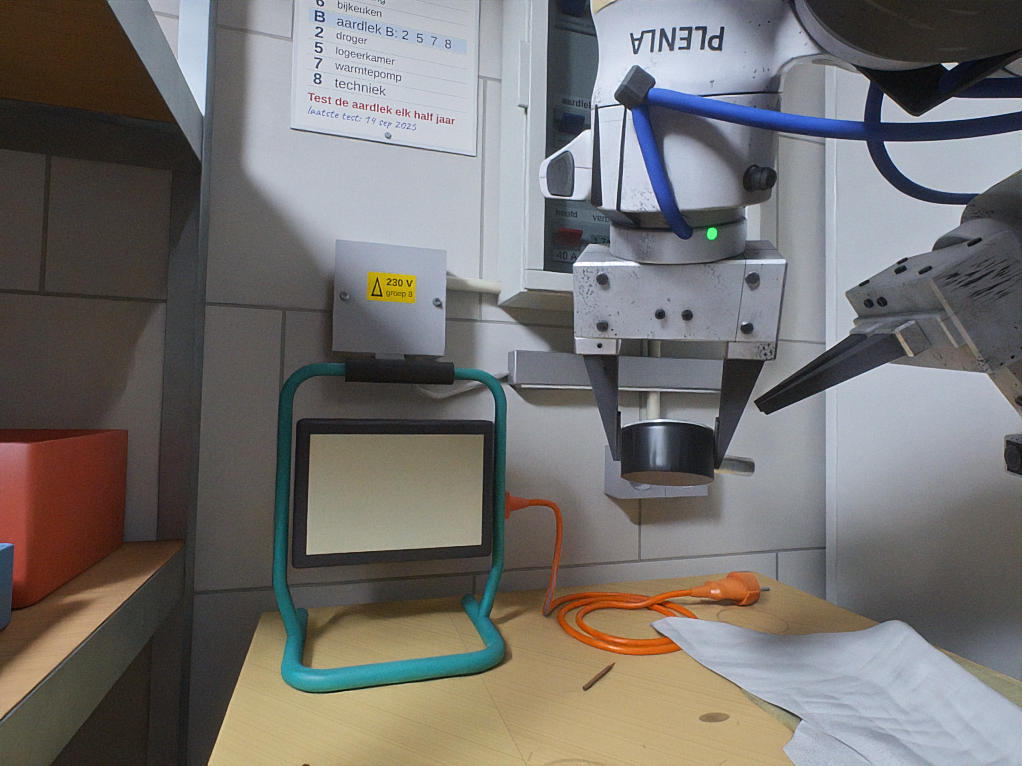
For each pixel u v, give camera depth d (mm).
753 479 781
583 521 703
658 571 732
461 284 644
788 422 801
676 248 265
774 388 342
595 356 328
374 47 641
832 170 796
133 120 542
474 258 672
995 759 336
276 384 602
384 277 587
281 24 615
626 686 441
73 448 419
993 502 589
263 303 601
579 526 701
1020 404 308
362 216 634
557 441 696
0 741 241
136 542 541
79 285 552
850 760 340
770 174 240
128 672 554
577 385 675
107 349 557
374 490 499
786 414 801
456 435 522
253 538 591
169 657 553
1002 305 265
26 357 537
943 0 140
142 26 380
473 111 674
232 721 383
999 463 585
